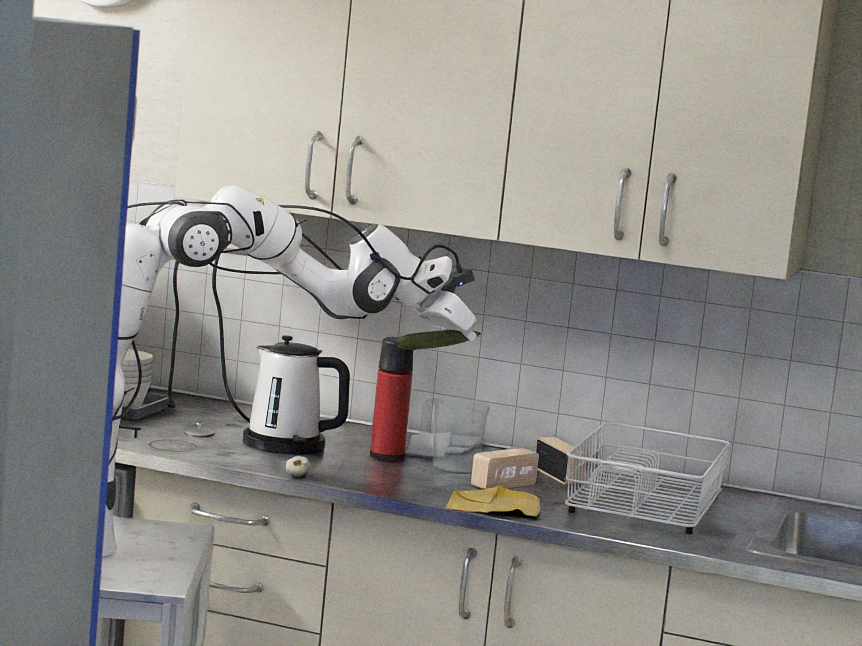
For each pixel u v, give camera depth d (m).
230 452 3.718
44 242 1.810
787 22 3.398
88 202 1.886
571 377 3.944
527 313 3.958
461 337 3.589
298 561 3.603
